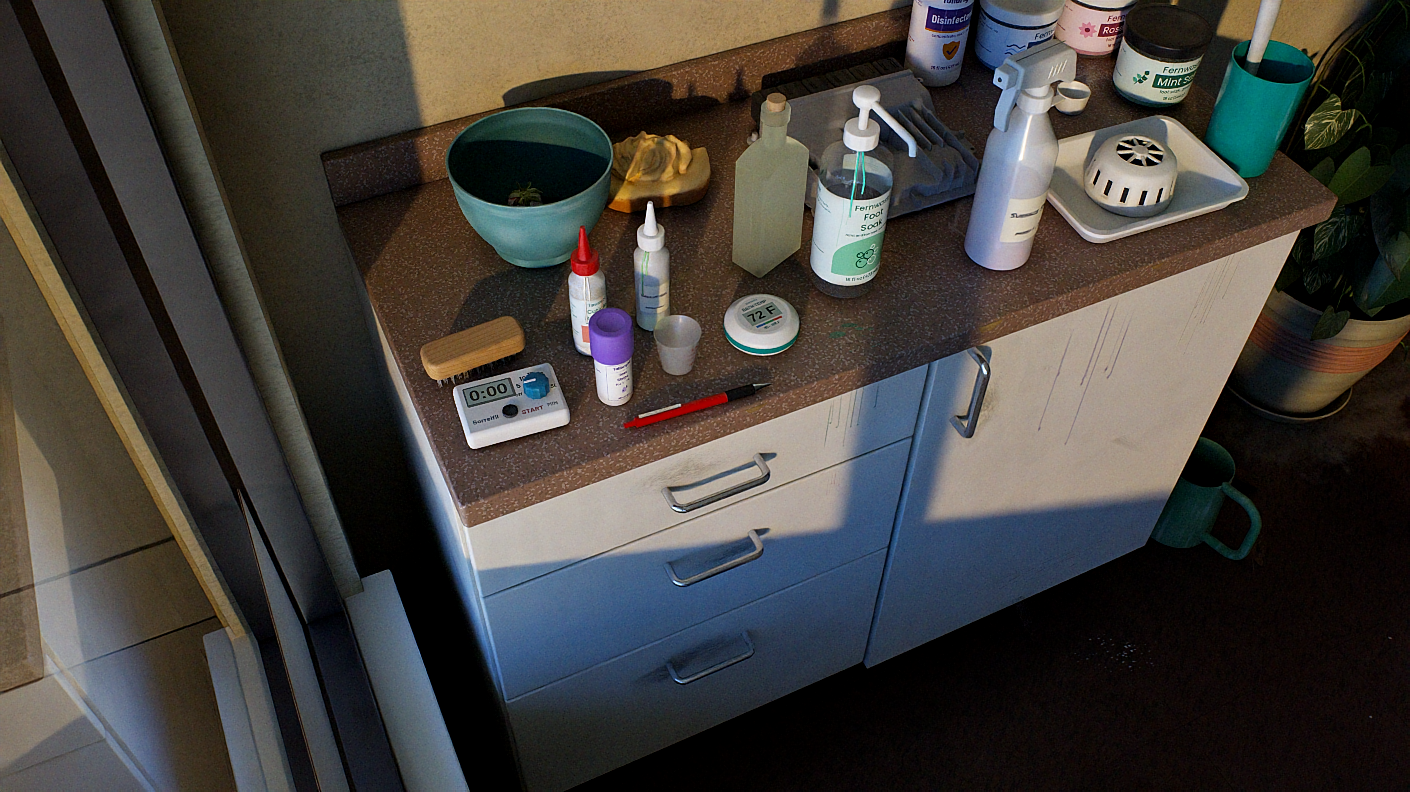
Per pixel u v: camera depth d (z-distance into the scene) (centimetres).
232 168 119.9
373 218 125.5
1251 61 127.7
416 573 178.7
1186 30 136.0
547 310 116.6
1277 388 207.9
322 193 126.6
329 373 144.4
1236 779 169.1
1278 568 193.1
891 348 113.8
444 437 105.8
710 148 134.2
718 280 119.8
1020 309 117.6
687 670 145.9
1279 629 185.5
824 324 115.8
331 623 127.9
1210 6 168.7
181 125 87.8
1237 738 173.3
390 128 124.8
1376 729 174.3
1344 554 195.1
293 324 136.9
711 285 119.3
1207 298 137.7
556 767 148.6
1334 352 195.3
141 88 82.2
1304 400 208.5
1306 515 200.3
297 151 121.8
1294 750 172.0
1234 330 146.4
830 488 130.7
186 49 109.5
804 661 158.9
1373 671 180.7
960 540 153.2
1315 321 191.8
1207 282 135.1
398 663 129.5
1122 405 147.0
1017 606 187.9
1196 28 136.3
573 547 117.1
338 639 126.6
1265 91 123.5
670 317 116.2
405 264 120.8
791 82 135.9
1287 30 180.5
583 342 111.1
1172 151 134.2
